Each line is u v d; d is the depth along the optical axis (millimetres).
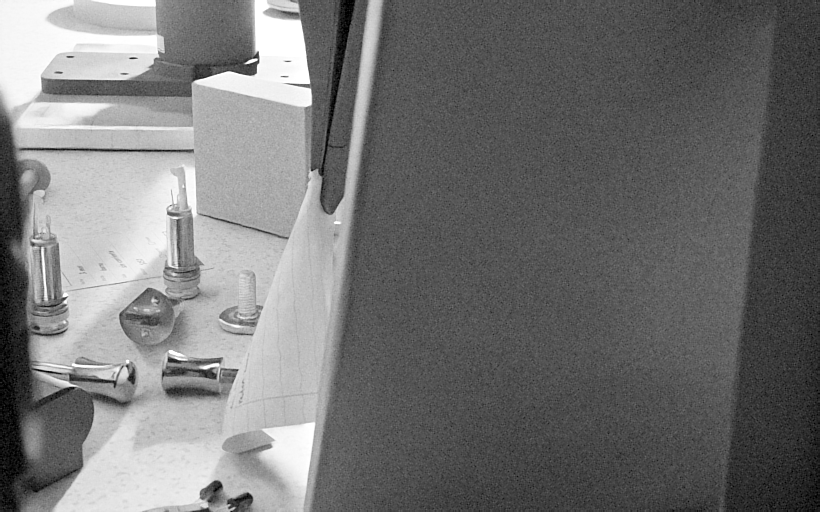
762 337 335
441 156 344
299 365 499
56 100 887
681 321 415
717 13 330
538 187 360
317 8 494
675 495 486
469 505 463
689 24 331
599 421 444
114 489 497
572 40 327
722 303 413
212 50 898
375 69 321
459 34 318
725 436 466
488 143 345
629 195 370
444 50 320
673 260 393
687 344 424
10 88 966
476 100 334
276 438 532
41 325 610
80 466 509
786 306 335
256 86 722
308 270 505
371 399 410
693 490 486
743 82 349
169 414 548
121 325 604
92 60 940
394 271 371
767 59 345
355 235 359
